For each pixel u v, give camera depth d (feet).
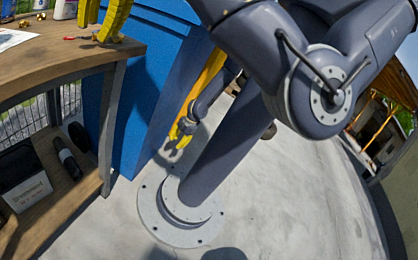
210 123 5.819
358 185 8.652
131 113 2.099
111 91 1.380
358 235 4.417
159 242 2.439
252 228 3.342
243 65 0.546
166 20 1.340
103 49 0.925
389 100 13.065
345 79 0.403
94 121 2.506
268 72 0.497
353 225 4.827
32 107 2.974
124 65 1.328
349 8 0.693
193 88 3.538
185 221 2.503
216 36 0.499
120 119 2.234
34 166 1.319
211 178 2.216
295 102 0.461
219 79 2.408
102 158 1.942
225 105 7.435
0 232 0.832
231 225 3.231
